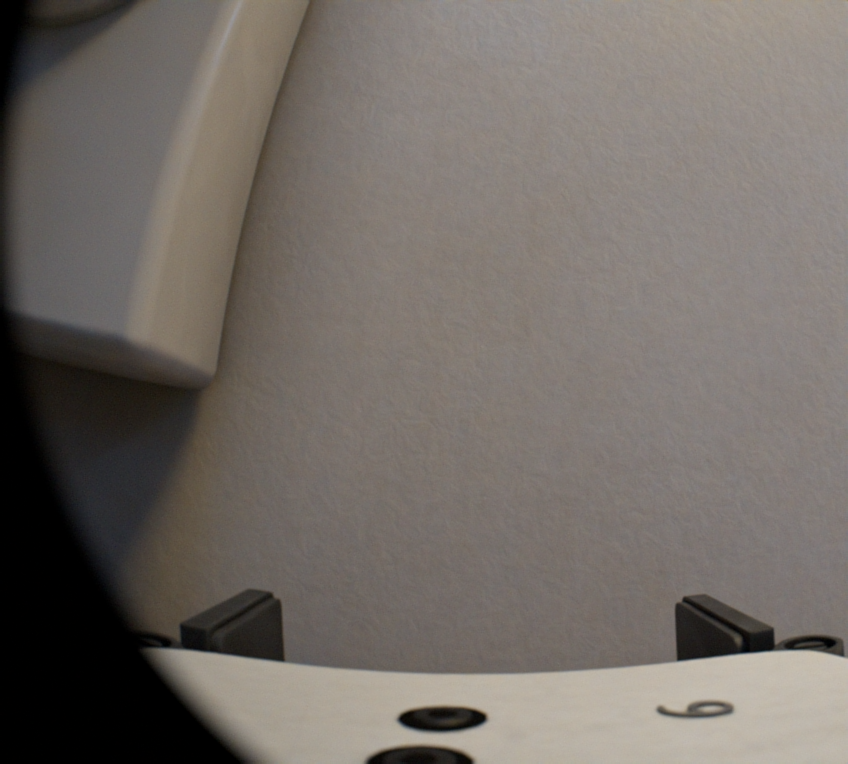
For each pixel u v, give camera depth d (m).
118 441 0.118
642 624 0.166
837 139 0.279
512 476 0.168
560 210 0.208
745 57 0.273
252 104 0.147
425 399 0.166
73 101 0.096
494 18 0.224
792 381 0.222
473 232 0.191
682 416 0.199
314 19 0.191
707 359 0.211
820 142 0.274
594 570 0.167
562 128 0.220
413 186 0.188
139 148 0.102
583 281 0.202
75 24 0.100
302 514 0.138
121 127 0.101
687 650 0.116
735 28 0.278
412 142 0.193
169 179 0.105
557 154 0.215
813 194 0.260
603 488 0.179
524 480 0.169
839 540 0.205
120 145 0.100
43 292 0.081
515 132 0.211
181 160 0.108
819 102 0.283
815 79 0.288
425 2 0.213
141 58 0.107
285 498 0.137
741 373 0.214
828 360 0.232
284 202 0.166
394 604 0.139
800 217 0.252
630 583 0.170
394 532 0.147
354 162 0.181
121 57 0.105
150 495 0.117
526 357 0.184
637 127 0.234
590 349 0.194
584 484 0.177
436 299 0.178
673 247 0.221
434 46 0.209
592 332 0.196
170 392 0.131
